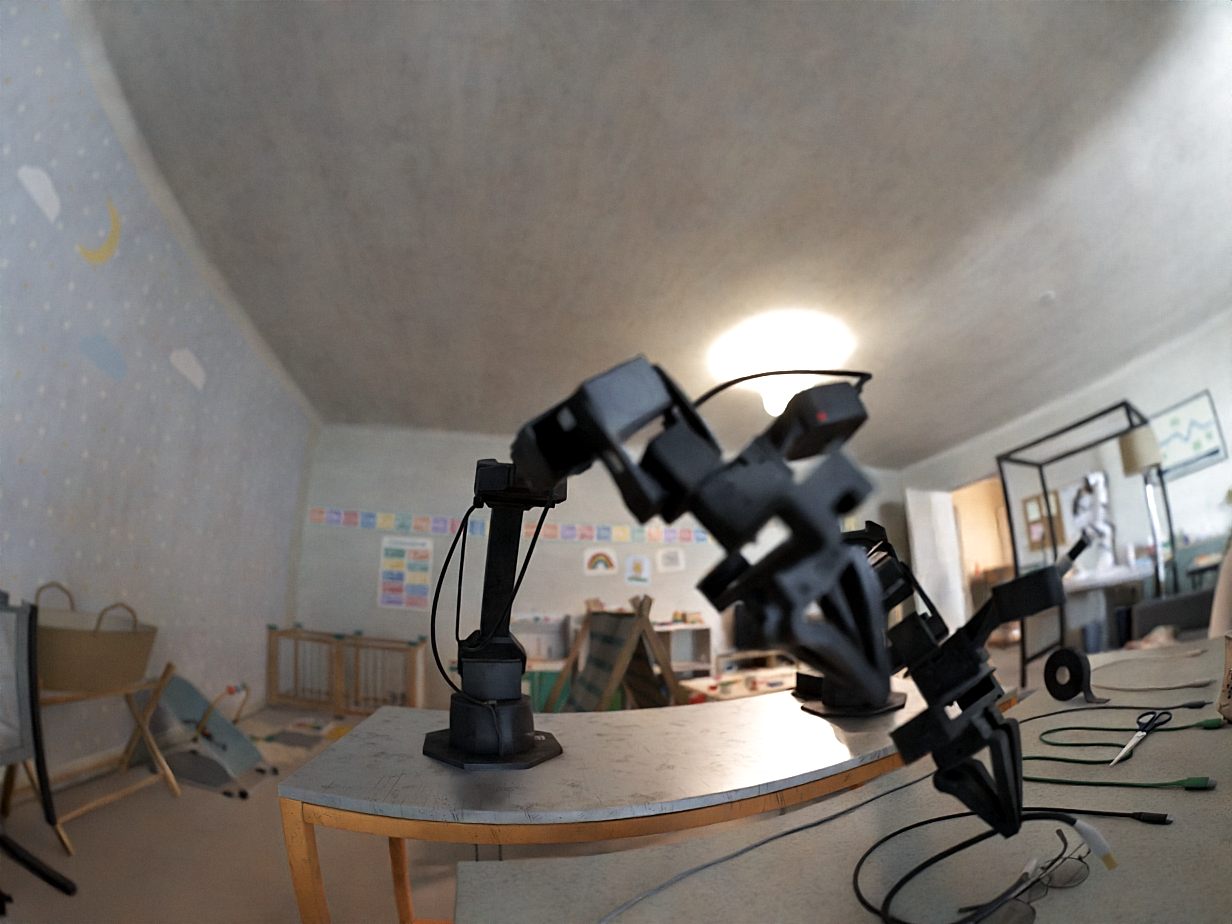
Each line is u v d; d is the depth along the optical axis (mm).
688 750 581
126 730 1061
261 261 1764
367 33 859
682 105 1211
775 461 224
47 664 563
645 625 1689
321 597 3374
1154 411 1921
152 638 1090
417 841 1231
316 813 335
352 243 1773
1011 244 1500
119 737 1001
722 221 1738
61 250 716
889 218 1570
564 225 1790
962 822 226
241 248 1645
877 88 999
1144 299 1430
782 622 185
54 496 857
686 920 198
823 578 181
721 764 509
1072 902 76
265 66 852
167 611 1557
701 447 231
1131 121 569
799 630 172
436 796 396
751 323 2469
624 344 2729
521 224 1775
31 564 715
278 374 2804
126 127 787
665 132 1326
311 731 2217
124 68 576
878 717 596
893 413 3594
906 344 2525
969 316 2129
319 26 785
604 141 1373
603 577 4024
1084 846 113
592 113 1257
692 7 856
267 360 2603
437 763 501
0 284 480
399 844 659
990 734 176
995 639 4241
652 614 4023
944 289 1948
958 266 1754
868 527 576
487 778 468
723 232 1802
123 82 622
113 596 1165
